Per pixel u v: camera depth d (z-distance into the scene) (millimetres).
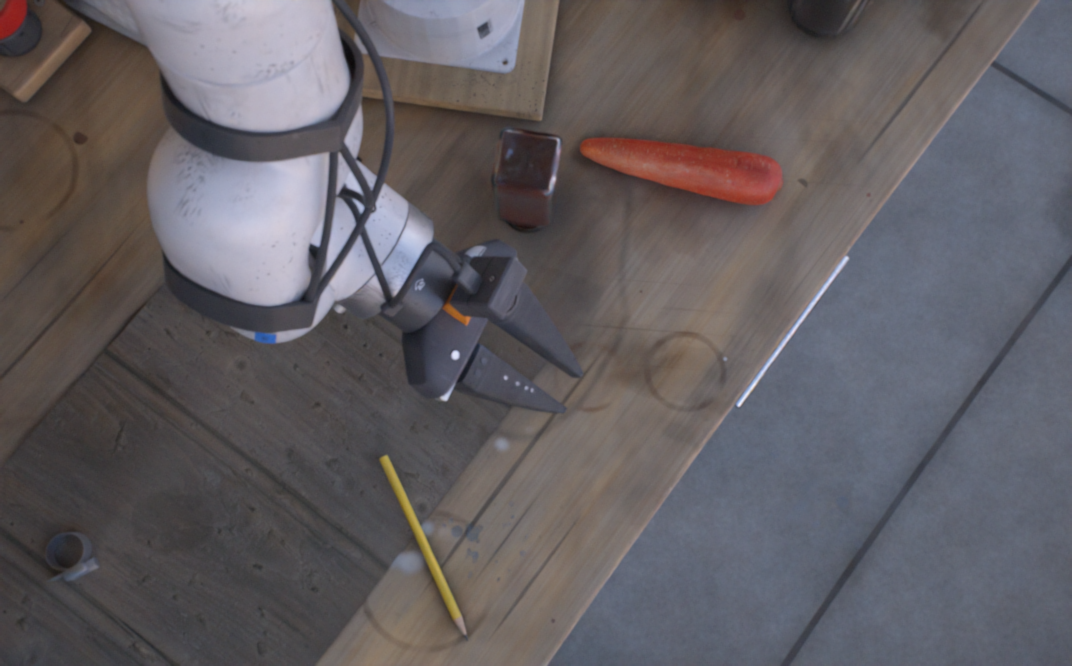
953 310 1711
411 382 671
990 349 1699
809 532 1647
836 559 1640
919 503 1655
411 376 670
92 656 782
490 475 807
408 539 797
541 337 711
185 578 792
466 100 846
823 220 844
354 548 795
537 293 833
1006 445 1672
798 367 1693
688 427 814
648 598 1628
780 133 857
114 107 860
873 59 869
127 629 785
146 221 843
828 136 857
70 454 808
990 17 875
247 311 551
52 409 816
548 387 819
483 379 679
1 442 812
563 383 820
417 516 800
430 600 790
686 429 814
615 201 847
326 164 515
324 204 529
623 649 1614
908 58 869
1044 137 1763
